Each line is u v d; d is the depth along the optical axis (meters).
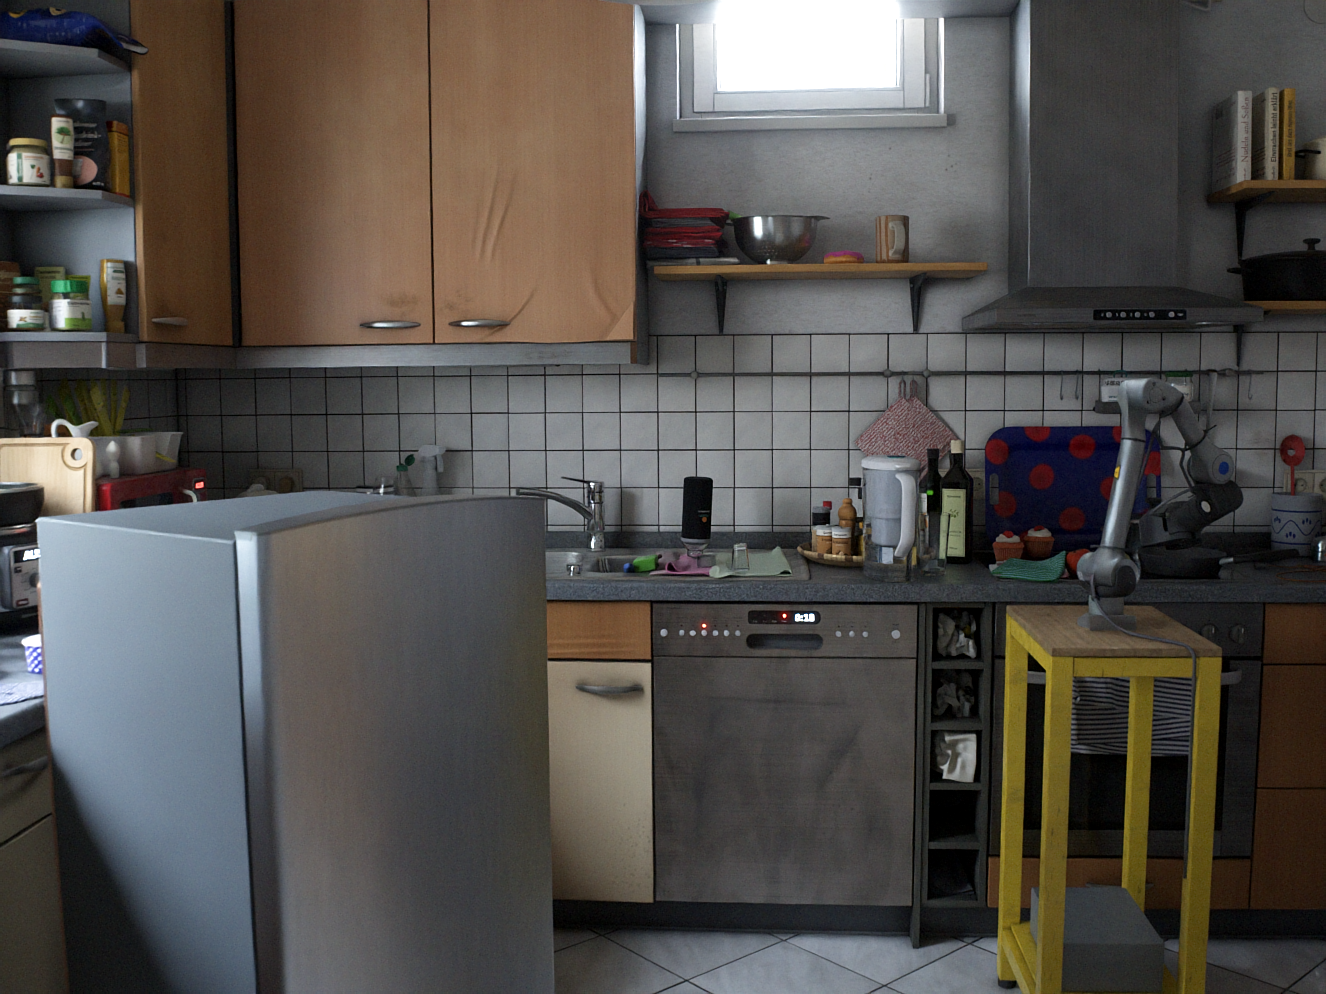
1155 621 2.467
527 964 1.821
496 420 3.456
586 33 3.028
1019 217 3.154
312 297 3.143
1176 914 2.919
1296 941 2.889
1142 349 3.297
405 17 3.060
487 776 1.723
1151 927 2.423
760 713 2.885
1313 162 3.076
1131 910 2.505
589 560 3.200
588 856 2.950
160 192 2.755
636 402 3.420
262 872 1.482
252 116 3.114
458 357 3.131
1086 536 3.306
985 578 2.882
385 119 3.087
